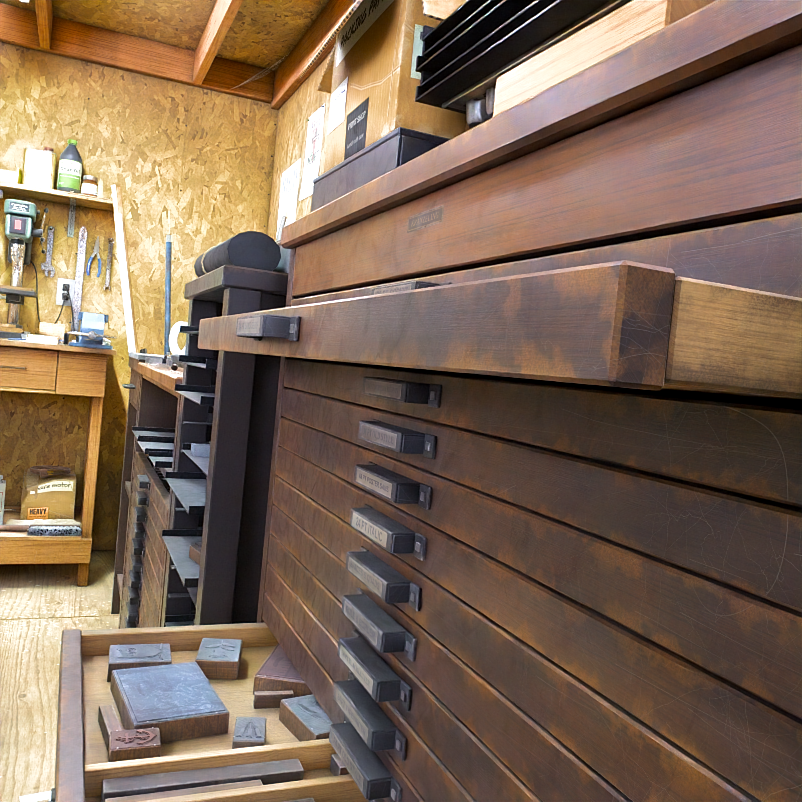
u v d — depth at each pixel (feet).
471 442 1.763
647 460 1.228
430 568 1.907
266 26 10.088
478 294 0.995
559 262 1.495
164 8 9.846
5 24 10.179
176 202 11.302
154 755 2.284
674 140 1.231
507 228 1.694
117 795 2.069
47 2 9.121
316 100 9.838
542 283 0.860
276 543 3.257
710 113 1.164
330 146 3.079
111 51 10.706
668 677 1.151
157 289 11.281
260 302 3.484
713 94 1.162
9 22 10.195
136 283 11.161
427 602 1.908
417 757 1.894
